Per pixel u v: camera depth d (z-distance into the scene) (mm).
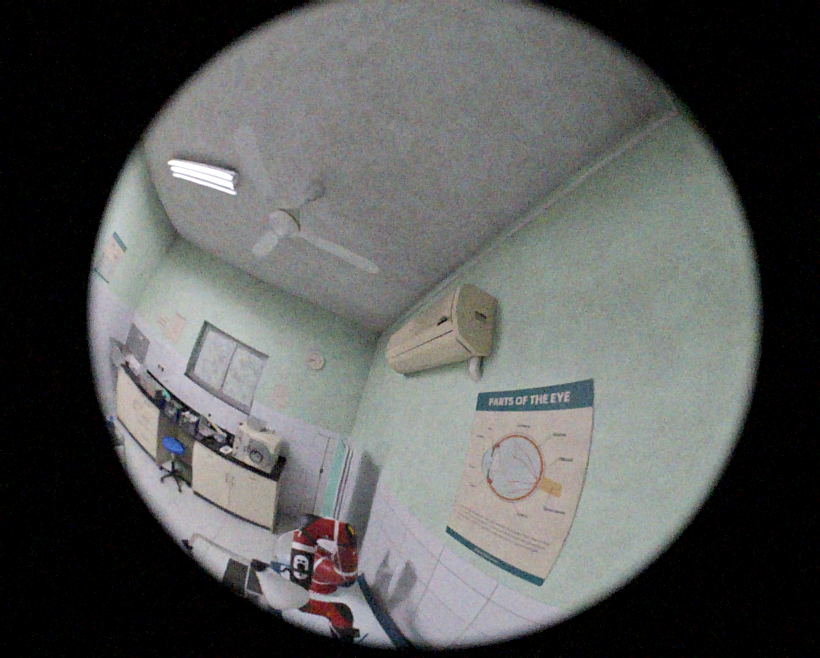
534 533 268
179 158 494
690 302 185
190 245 1755
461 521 470
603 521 160
